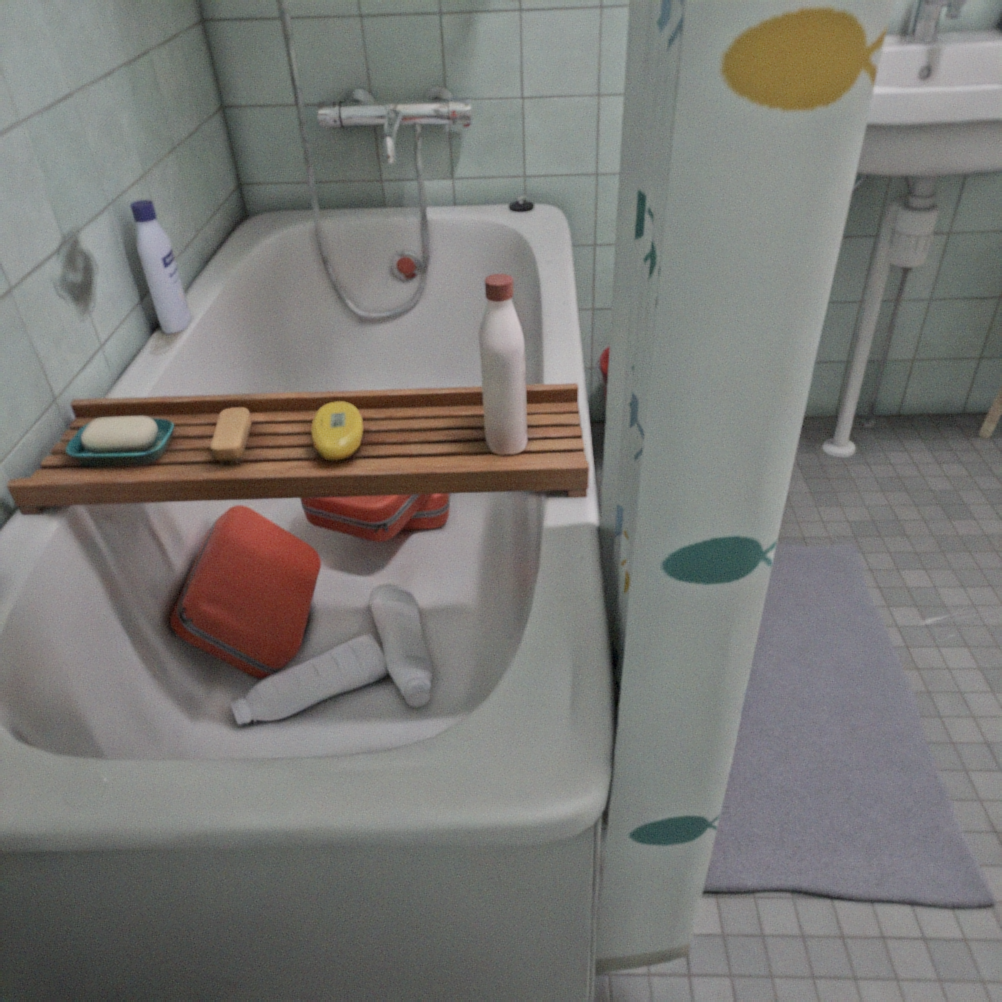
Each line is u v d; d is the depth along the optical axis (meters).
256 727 1.296
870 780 1.362
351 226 1.861
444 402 1.175
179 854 0.773
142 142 1.438
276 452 1.102
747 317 0.515
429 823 0.707
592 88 1.765
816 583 1.718
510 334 0.991
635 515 0.793
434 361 1.982
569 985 0.901
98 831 0.718
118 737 1.117
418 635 1.383
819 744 1.417
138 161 1.422
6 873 0.794
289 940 0.858
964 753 1.403
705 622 0.658
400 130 1.820
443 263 1.892
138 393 1.286
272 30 1.718
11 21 1.095
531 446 1.092
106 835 0.718
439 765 0.747
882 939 1.177
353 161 1.859
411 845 0.719
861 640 1.592
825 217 0.488
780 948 1.171
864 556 1.785
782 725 1.450
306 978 0.903
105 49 1.326
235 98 1.792
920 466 2.027
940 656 1.566
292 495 1.038
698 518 0.598
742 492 0.590
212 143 1.744
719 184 0.467
